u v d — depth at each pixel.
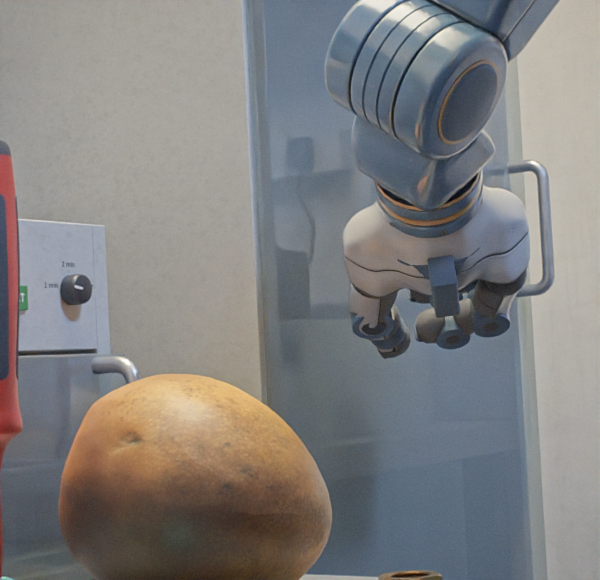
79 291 0.887
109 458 0.721
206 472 0.704
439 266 0.849
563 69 1.867
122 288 1.003
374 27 0.757
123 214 1.004
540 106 1.883
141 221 0.995
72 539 0.738
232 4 0.958
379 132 0.801
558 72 1.871
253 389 0.945
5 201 0.543
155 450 0.712
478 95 0.757
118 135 1.007
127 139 1.003
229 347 0.955
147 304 0.992
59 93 1.036
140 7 0.998
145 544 0.705
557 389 1.866
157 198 0.988
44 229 0.882
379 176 0.814
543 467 1.874
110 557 0.720
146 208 0.993
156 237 0.988
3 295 0.539
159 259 0.987
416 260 0.855
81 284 0.889
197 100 0.972
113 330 1.007
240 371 0.951
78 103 1.026
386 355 0.961
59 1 1.037
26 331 0.863
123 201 1.004
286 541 0.711
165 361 0.983
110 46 1.012
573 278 1.856
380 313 0.918
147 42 0.995
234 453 0.711
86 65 1.023
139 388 0.747
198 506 0.699
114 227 1.008
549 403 1.871
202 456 0.708
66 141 1.032
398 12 0.756
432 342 0.929
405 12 0.755
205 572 0.706
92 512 0.720
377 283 0.877
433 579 0.782
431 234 0.836
